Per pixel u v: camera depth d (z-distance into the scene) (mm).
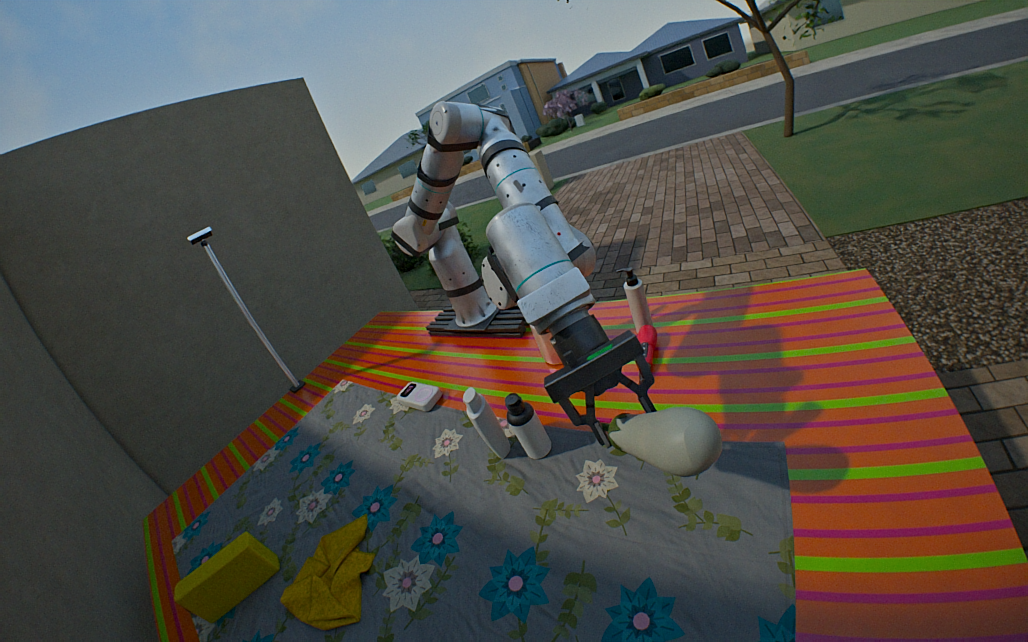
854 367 428
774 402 468
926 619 121
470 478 601
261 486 738
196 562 516
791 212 2214
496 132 733
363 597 411
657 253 2634
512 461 606
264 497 695
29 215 1077
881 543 212
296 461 805
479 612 354
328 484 692
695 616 258
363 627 360
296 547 533
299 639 346
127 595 474
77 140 1305
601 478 500
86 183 1337
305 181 2542
